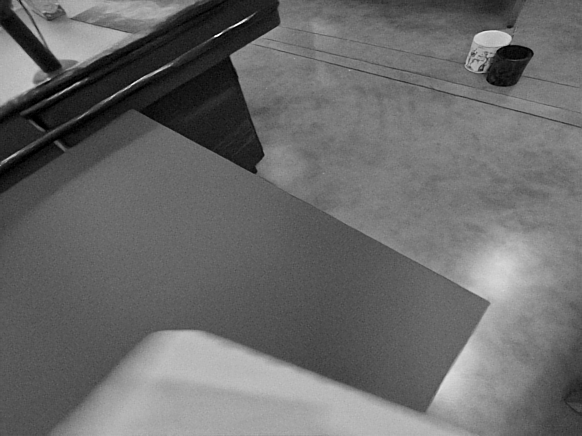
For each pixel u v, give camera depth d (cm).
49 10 104.1
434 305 40.0
